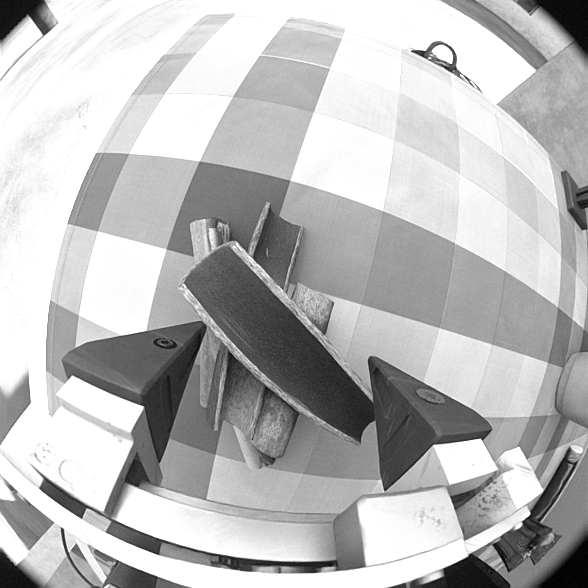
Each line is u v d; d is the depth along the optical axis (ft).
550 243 0.486
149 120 0.425
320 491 0.444
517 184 0.477
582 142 0.968
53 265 0.421
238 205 0.436
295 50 0.443
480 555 0.495
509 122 0.483
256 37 0.437
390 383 0.287
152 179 0.427
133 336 0.231
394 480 0.206
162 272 0.429
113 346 0.195
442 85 0.467
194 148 0.431
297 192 0.442
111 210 0.421
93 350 0.174
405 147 0.455
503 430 0.473
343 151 0.447
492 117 0.477
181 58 0.426
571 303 0.496
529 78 1.493
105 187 0.420
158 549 0.360
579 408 0.340
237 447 0.435
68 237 0.414
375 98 0.453
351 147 0.448
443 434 0.174
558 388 0.477
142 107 0.423
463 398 0.462
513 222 0.473
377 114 0.452
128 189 0.424
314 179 0.444
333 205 0.445
